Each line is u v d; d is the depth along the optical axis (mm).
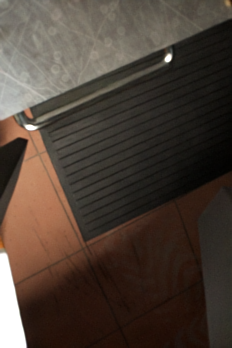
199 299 1512
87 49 314
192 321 1525
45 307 1318
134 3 317
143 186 1327
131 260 1380
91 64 317
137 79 428
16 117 399
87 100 416
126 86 426
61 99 1176
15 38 295
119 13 315
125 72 1218
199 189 1401
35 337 1332
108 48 319
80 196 1265
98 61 318
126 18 318
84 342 1396
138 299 1426
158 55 1241
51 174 1223
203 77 1304
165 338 1503
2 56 295
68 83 315
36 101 310
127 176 1301
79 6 304
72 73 314
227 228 75
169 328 1498
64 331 1361
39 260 1274
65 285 1323
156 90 1262
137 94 1248
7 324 550
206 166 1384
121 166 1286
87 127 1219
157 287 1439
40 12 297
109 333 1420
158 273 1427
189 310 1509
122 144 1267
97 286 1361
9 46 295
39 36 300
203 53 1287
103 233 1320
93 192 1276
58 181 1235
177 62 1263
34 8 295
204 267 81
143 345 1478
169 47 431
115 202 1305
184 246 1436
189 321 1521
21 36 296
